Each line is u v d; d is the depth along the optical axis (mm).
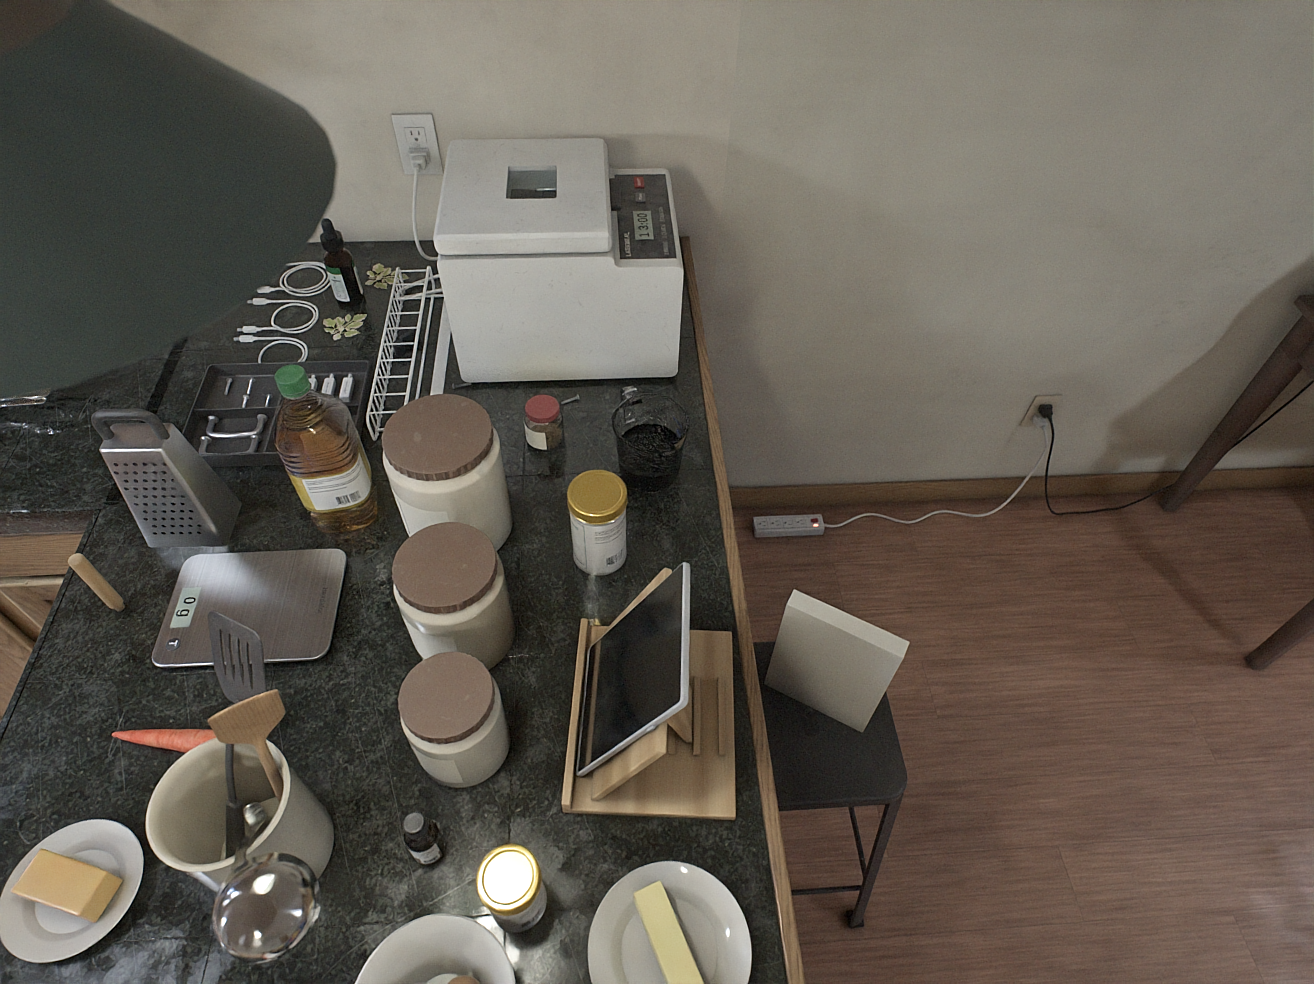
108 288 297
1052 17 1410
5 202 284
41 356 289
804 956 1697
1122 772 1955
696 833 963
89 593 1135
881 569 2291
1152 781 1944
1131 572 2310
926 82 1481
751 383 2034
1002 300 1886
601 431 1349
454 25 1352
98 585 1066
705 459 1319
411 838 875
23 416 1332
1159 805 1910
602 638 1053
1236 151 1634
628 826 966
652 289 1274
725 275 1777
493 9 1337
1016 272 1827
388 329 1487
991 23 1410
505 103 1456
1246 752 1995
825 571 2281
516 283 1247
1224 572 2319
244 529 1209
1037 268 1823
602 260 1226
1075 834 1864
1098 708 2054
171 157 315
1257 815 1902
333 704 1047
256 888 687
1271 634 2200
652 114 1491
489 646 1041
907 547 2340
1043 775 1945
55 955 853
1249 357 2089
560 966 875
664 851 950
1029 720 2029
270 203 340
